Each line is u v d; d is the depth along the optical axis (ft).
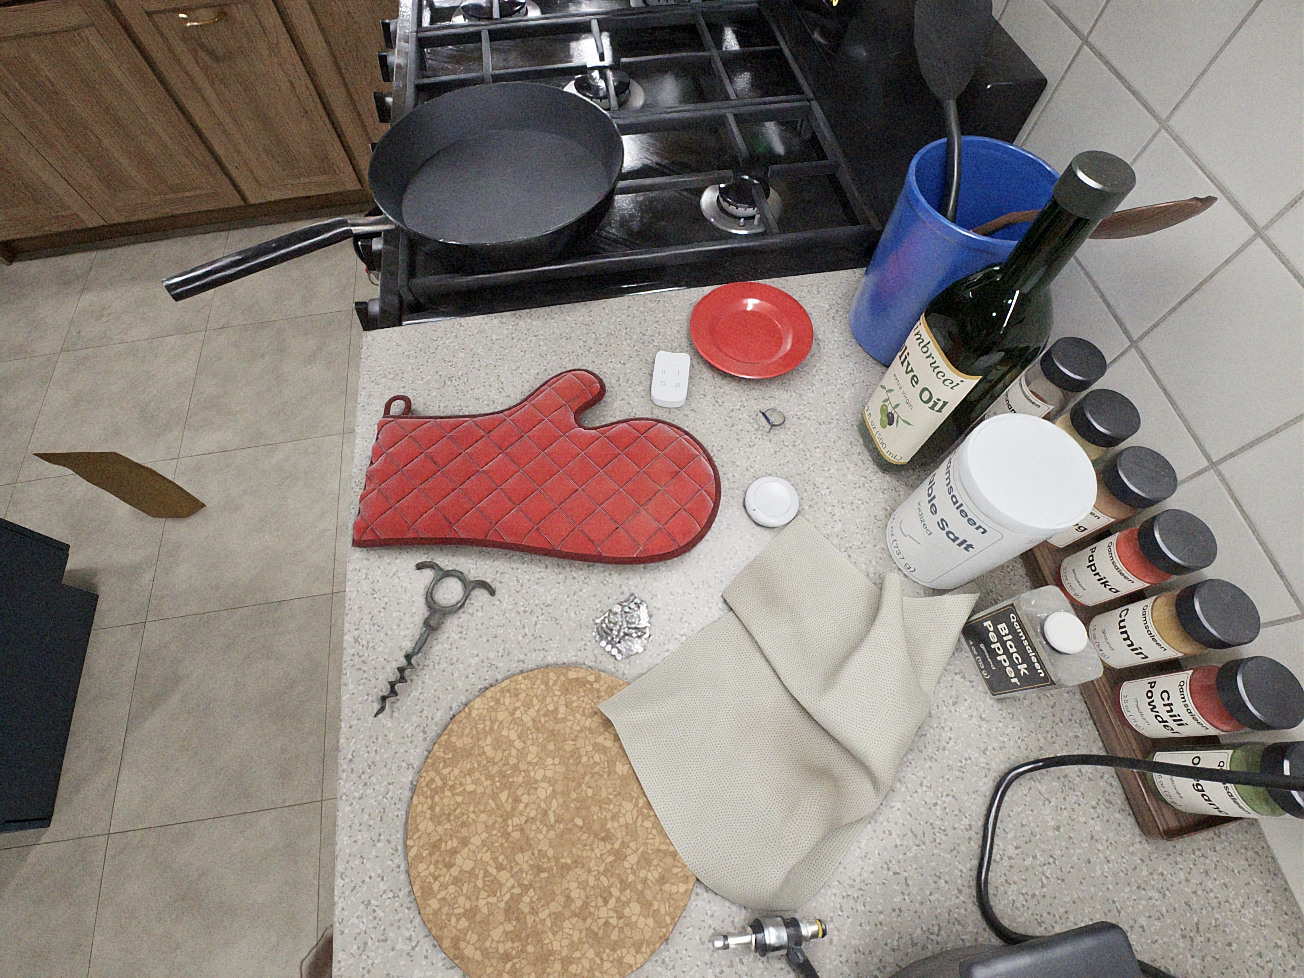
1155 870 1.217
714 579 1.505
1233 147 1.112
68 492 4.870
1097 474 1.369
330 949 3.503
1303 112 0.985
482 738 1.306
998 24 1.601
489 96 2.074
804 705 1.304
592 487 1.518
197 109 5.003
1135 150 1.319
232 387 5.360
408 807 1.268
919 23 1.362
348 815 1.259
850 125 2.086
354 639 1.429
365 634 1.435
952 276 1.442
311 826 3.803
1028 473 1.147
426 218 1.943
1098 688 1.326
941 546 1.315
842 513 1.589
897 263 1.539
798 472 1.644
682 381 1.732
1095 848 1.237
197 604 4.455
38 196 5.376
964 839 1.247
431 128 2.048
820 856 1.229
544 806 1.247
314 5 4.515
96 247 6.185
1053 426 1.188
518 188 2.011
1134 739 1.330
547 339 1.846
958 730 1.346
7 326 5.691
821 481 1.632
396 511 1.484
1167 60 1.206
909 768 1.311
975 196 1.621
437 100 2.016
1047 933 1.169
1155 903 1.189
